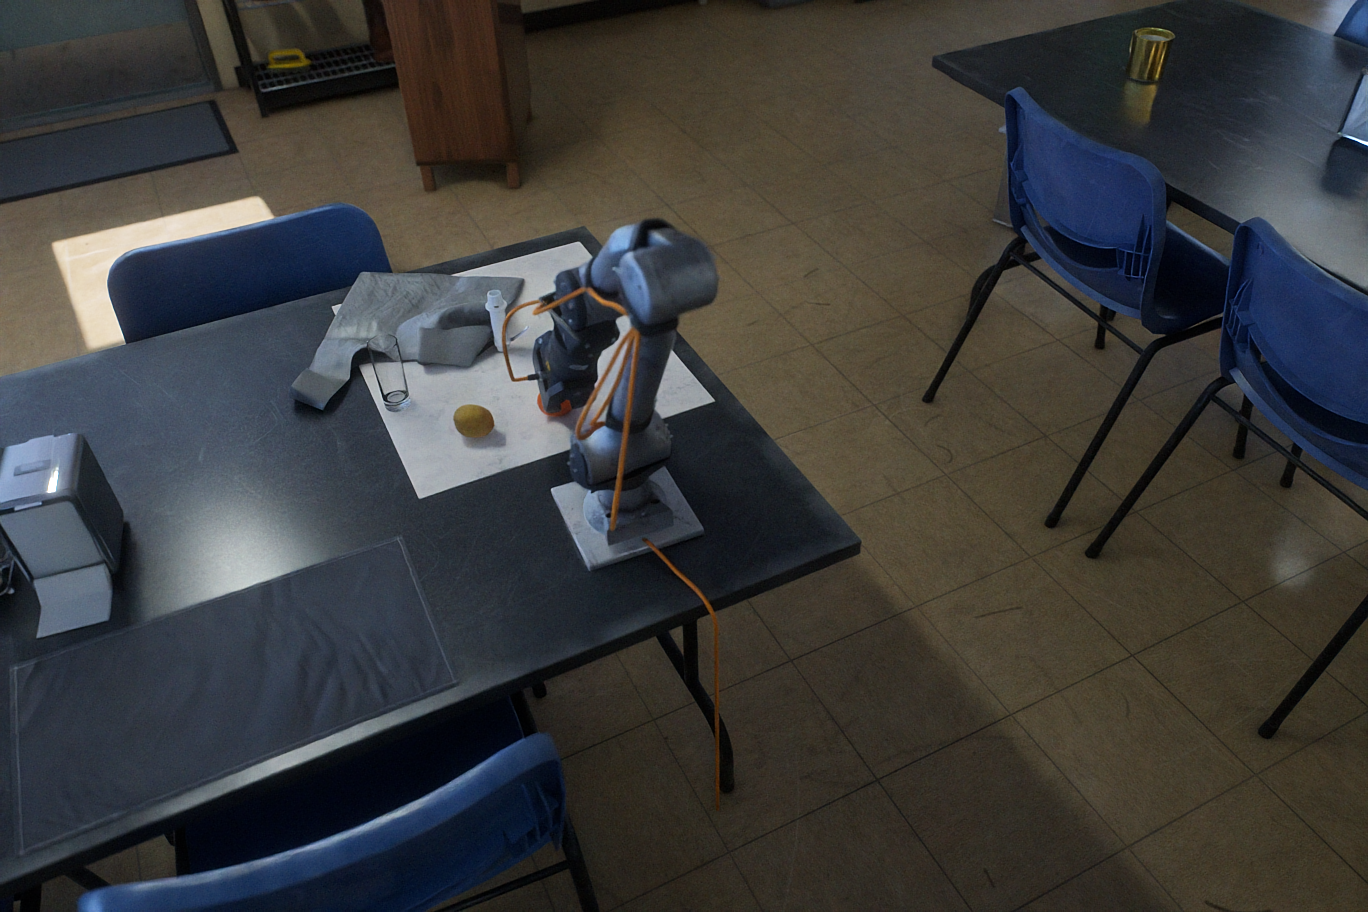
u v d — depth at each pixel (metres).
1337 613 2.165
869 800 1.871
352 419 1.520
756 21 4.795
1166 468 2.503
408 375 1.594
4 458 1.247
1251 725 1.970
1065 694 2.030
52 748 1.116
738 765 1.929
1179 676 2.056
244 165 3.807
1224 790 1.871
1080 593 2.219
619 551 1.299
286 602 1.261
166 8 4.111
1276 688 2.031
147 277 1.733
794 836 1.823
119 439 1.497
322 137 3.970
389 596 1.265
